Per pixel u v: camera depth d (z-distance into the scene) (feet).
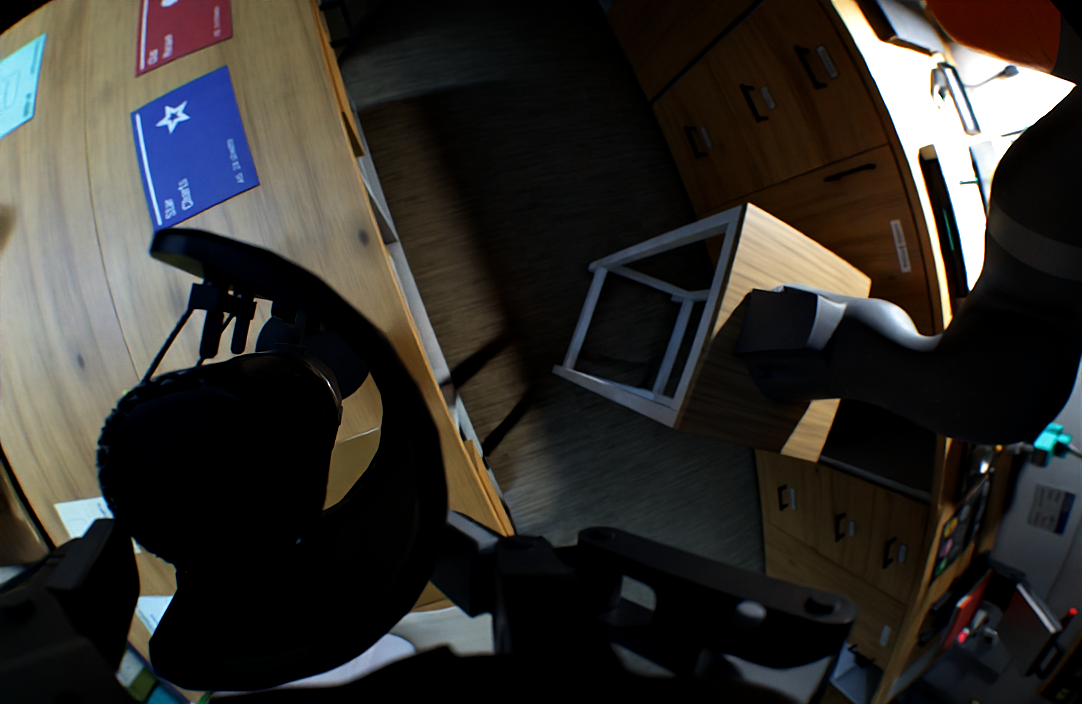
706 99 3.227
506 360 4.457
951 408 0.952
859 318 1.432
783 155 2.780
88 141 0.986
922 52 1.780
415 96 3.851
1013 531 2.692
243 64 1.097
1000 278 0.695
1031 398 0.708
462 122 4.001
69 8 0.764
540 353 4.519
